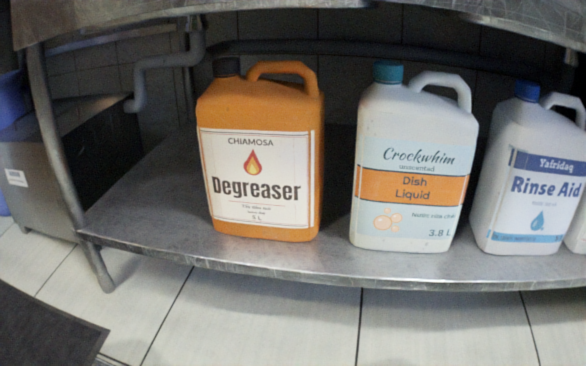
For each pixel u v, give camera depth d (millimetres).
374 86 480
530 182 455
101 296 695
